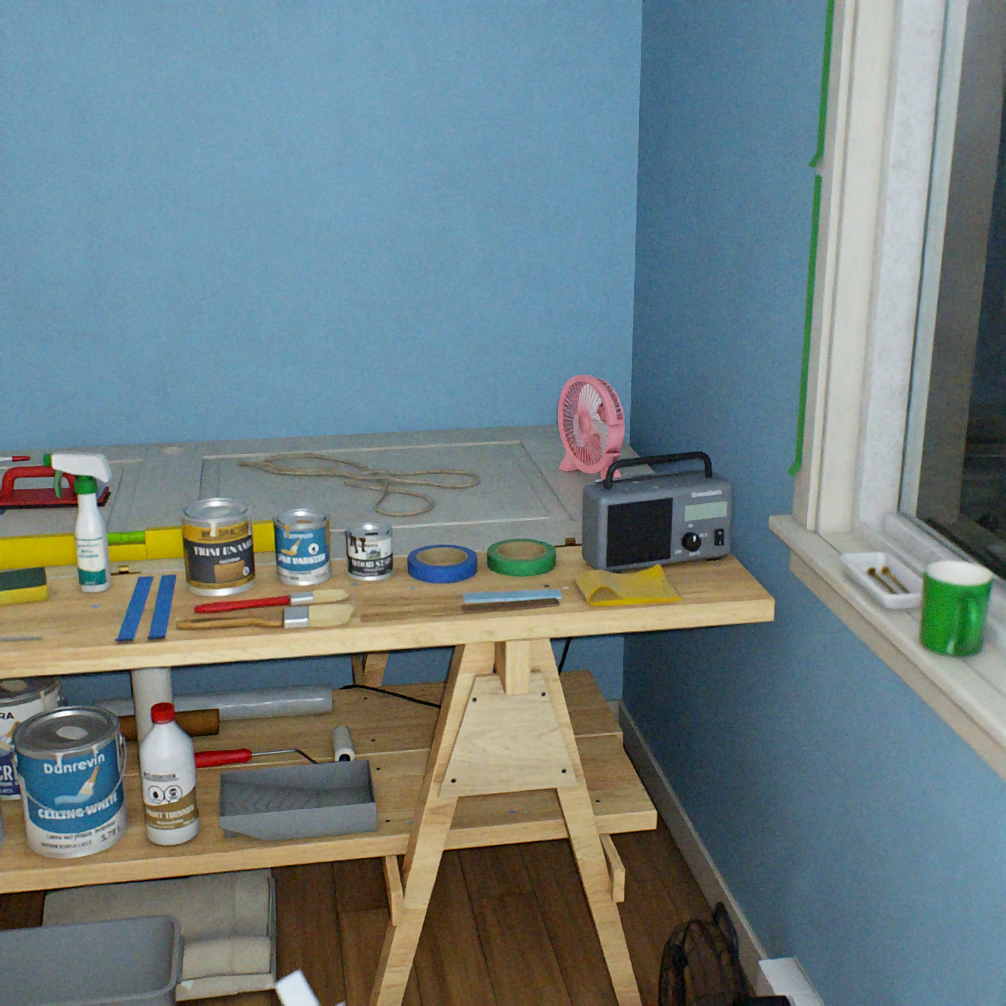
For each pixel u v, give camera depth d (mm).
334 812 2306
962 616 1638
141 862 2252
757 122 2228
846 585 1881
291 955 2552
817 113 1989
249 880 2668
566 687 2847
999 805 1589
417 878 2253
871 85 1873
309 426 2997
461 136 2858
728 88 2354
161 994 2087
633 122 2910
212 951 2417
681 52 2598
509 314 2994
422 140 2847
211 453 2855
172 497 2582
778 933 2346
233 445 2911
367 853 2319
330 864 2833
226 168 2797
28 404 2878
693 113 2548
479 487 2643
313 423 2996
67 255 2797
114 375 2890
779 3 2107
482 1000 2432
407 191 2874
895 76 1853
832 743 2067
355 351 2962
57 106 2706
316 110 2792
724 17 2353
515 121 2867
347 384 2982
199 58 2723
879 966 1944
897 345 1970
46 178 2744
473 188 2896
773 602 2104
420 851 2237
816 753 2131
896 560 1899
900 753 1839
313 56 2758
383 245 2901
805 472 2077
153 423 2936
